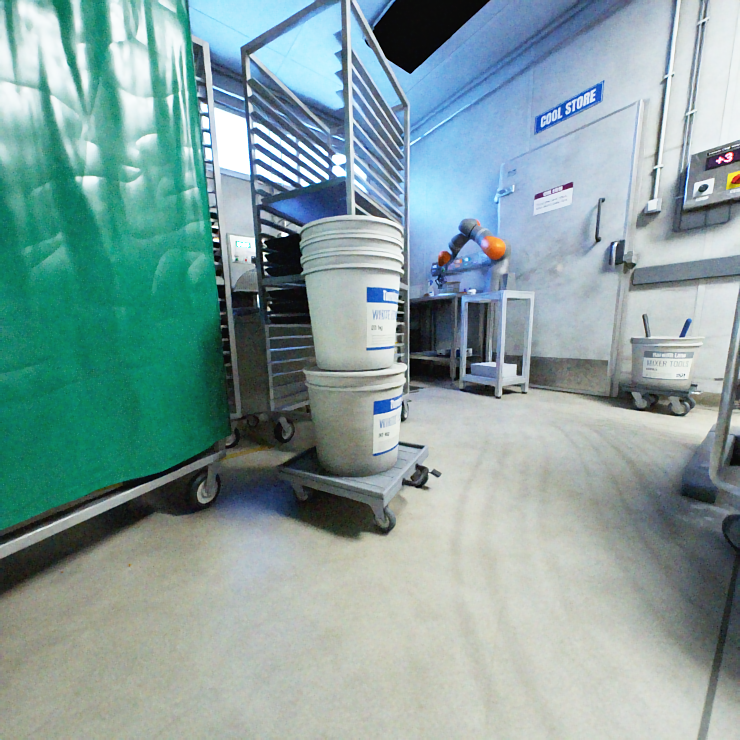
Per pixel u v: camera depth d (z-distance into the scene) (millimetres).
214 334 990
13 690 520
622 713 470
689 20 1967
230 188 3056
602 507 998
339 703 491
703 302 2057
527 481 1176
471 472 1259
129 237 752
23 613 664
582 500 1040
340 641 589
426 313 3969
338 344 918
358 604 667
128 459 784
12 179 581
